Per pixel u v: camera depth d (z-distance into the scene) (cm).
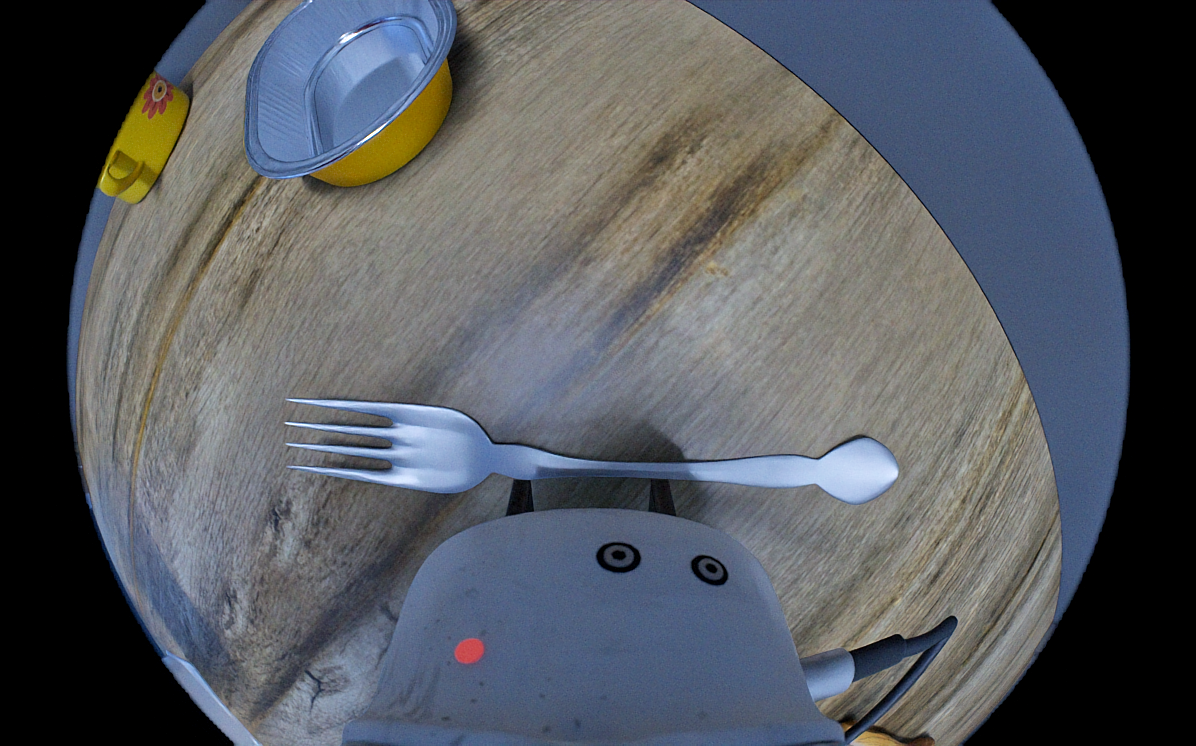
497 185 13.9
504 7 14.3
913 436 13.6
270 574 13.4
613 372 13.7
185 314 13.8
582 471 13.0
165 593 13.1
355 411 13.0
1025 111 5.5
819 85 13.6
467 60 14.2
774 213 13.9
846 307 13.8
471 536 7.6
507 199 13.9
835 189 13.9
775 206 13.9
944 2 5.1
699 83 14.1
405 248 13.9
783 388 13.7
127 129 6.7
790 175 14.0
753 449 13.6
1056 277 8.6
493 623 5.5
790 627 13.3
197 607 13.2
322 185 14.0
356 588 13.4
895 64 9.5
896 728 12.9
